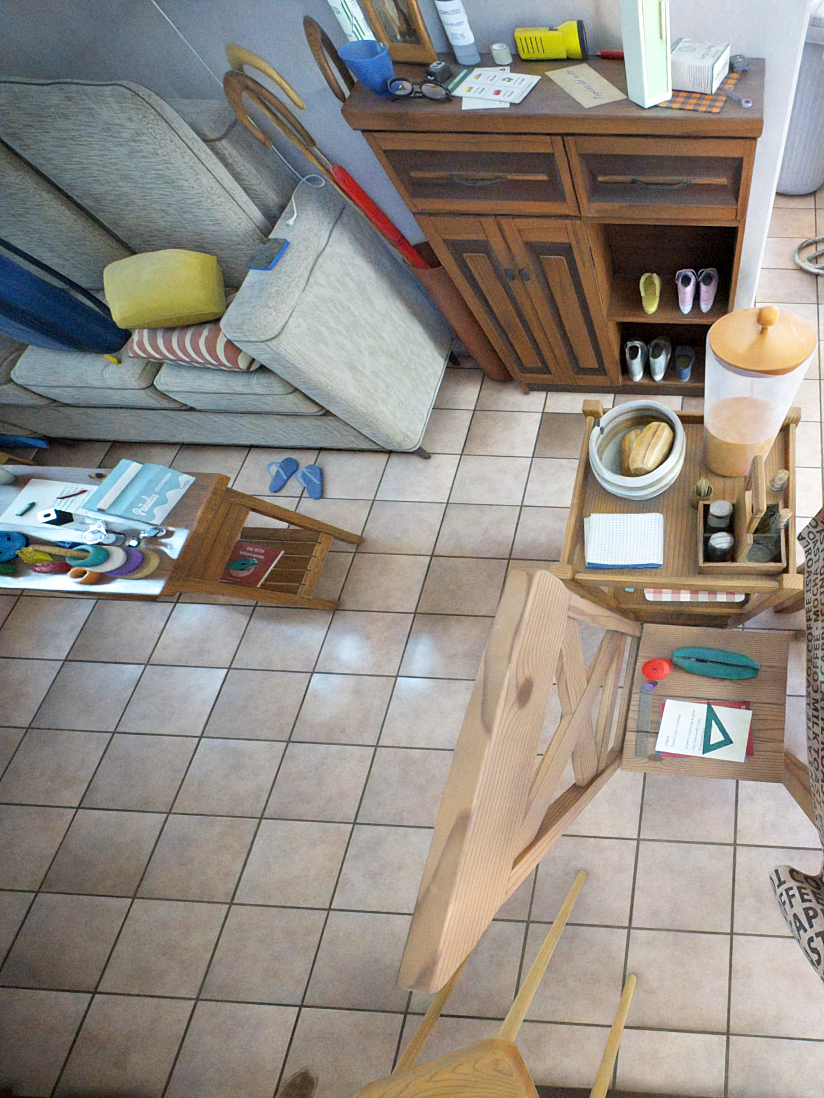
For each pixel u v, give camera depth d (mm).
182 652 1213
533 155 762
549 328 1169
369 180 982
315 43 656
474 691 282
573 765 500
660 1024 941
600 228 1009
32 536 852
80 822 1076
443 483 1384
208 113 814
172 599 1263
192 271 859
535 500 1362
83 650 1217
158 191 840
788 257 1707
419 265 1063
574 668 436
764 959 977
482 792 264
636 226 1049
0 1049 935
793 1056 922
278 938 996
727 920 1001
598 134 722
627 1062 920
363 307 1049
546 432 1445
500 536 1322
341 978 971
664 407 497
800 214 1788
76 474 897
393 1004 955
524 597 304
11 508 872
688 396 1490
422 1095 565
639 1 583
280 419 1166
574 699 446
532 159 770
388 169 794
